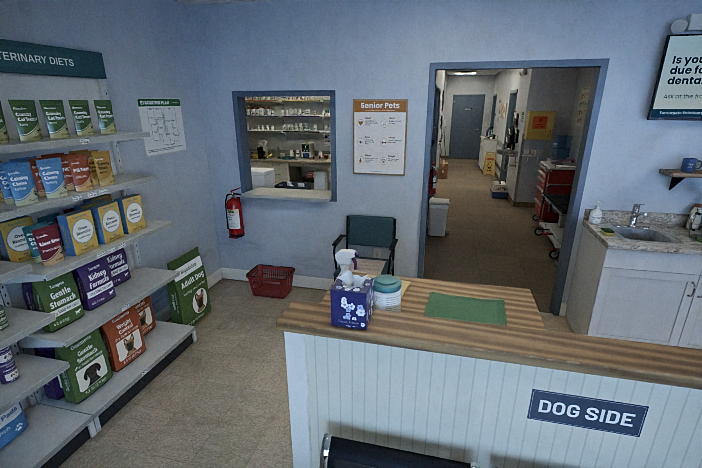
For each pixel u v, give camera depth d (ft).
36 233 6.696
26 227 6.826
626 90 9.519
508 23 9.650
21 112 6.599
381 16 10.269
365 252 12.580
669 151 9.714
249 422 7.817
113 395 7.897
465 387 3.922
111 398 7.810
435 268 15.033
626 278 9.194
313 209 12.526
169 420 7.870
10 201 6.535
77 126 7.635
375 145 11.342
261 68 11.461
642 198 10.192
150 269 9.965
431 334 3.810
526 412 3.849
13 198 6.563
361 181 11.847
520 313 4.952
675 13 8.832
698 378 3.204
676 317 9.197
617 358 3.449
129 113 9.601
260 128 23.789
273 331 10.919
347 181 11.953
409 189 11.577
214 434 7.536
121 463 6.934
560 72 21.027
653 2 8.862
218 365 9.512
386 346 3.988
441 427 4.153
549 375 3.662
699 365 3.355
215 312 11.913
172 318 10.748
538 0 9.356
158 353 9.216
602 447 3.774
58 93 7.726
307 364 4.304
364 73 10.827
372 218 11.846
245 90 11.791
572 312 11.027
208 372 9.266
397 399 4.171
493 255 16.296
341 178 11.967
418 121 10.897
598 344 3.648
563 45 9.528
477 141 42.854
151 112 10.293
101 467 6.858
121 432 7.585
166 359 9.424
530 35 9.622
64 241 7.243
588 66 9.606
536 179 23.041
